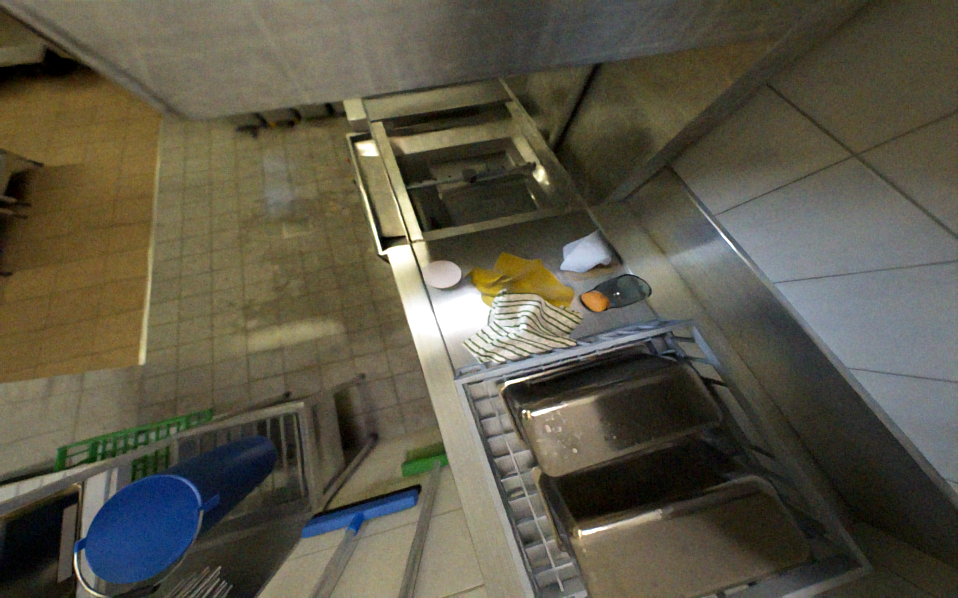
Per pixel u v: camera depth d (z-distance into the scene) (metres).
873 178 0.277
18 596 0.520
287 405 0.813
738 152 0.381
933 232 0.255
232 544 0.675
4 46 1.858
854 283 0.319
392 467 0.893
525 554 0.373
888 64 0.245
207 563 0.626
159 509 0.647
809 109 0.301
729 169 0.400
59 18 0.132
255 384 1.248
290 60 0.174
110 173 1.726
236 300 1.404
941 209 0.246
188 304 1.394
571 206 0.627
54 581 0.560
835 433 0.386
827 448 0.404
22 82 2.065
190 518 0.663
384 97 0.770
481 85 0.794
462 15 0.171
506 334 0.485
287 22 0.154
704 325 0.507
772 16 0.225
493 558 0.376
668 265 0.555
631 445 0.330
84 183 1.693
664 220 0.534
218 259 1.495
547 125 0.703
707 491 0.318
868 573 0.312
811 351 0.377
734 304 0.459
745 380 0.469
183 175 1.724
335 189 1.690
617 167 0.518
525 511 0.407
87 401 1.062
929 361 0.286
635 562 0.288
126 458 0.683
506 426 0.451
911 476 0.326
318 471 0.768
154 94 0.176
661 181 0.507
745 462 0.429
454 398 0.455
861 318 0.324
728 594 0.345
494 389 0.473
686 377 0.361
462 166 0.817
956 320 0.261
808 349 0.379
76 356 1.290
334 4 0.151
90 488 0.645
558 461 0.323
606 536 0.296
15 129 1.871
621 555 0.290
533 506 0.410
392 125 0.924
